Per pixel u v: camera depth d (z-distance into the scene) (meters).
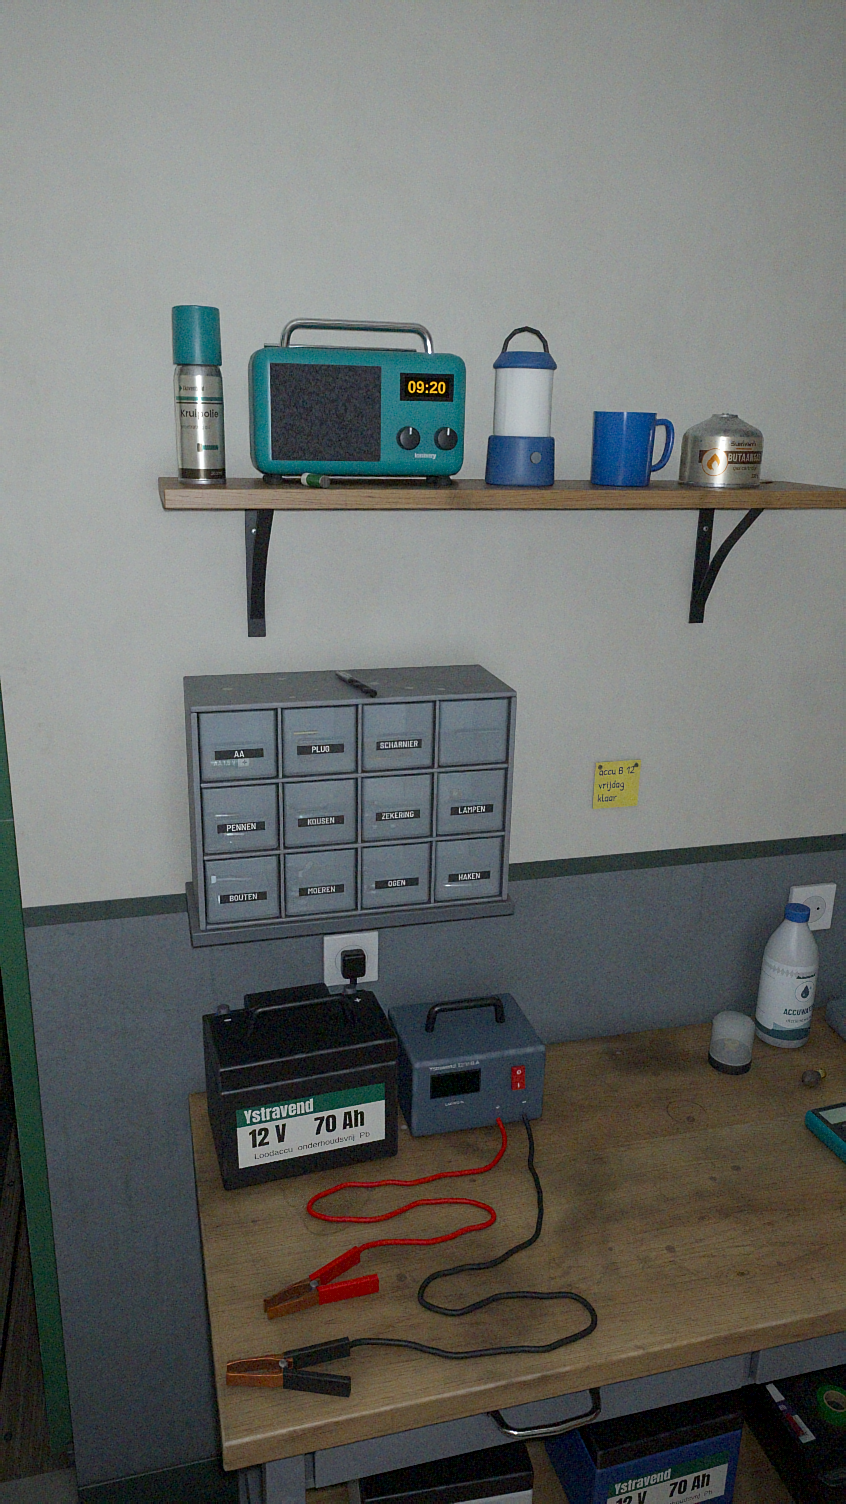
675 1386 1.310
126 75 1.230
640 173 1.412
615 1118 1.595
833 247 1.511
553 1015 1.768
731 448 1.393
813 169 1.471
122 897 1.515
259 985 1.611
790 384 1.554
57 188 1.245
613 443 1.372
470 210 1.370
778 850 1.789
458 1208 1.408
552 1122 1.582
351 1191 1.434
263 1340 1.202
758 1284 1.296
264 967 1.604
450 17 1.300
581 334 1.453
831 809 1.795
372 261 1.357
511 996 1.672
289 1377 1.137
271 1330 1.216
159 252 1.291
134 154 1.255
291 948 1.607
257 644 1.461
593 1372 1.188
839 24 1.423
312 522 1.432
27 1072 1.731
